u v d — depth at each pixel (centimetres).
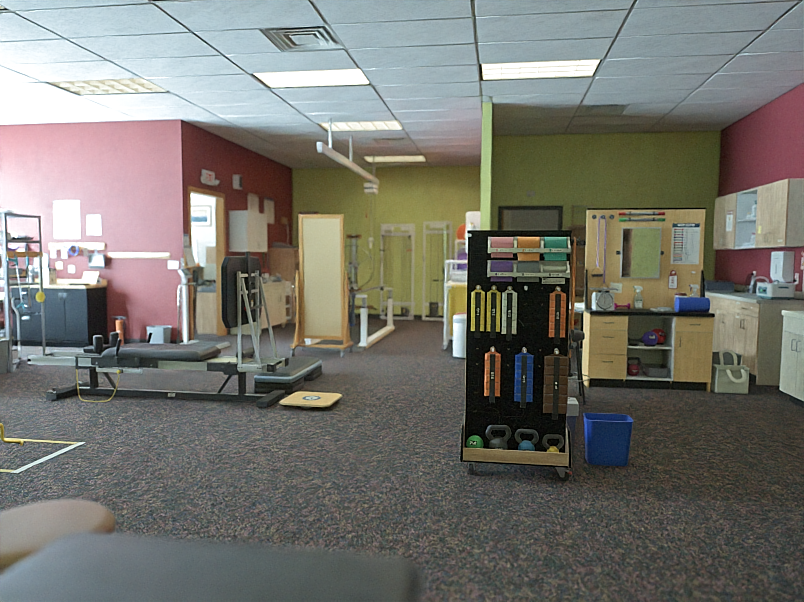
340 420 497.9
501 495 342.9
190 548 119.6
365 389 615.4
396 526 302.4
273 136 988.4
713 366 620.7
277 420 496.5
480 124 888.7
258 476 369.8
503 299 374.3
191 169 903.0
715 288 805.3
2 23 513.9
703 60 595.9
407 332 1086.6
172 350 546.8
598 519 312.3
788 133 704.0
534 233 370.0
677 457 411.0
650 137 935.0
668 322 636.3
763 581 253.2
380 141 1023.8
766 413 530.9
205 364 543.5
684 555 274.9
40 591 103.7
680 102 757.9
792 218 635.8
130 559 114.8
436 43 554.2
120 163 888.6
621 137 941.4
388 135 973.6
